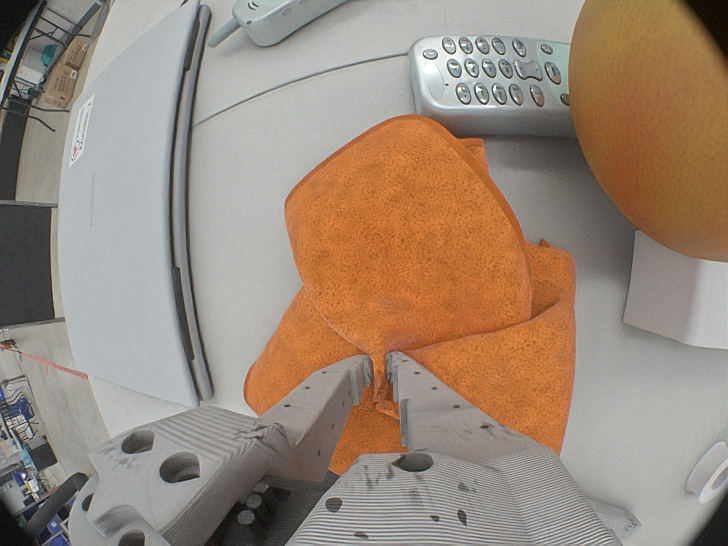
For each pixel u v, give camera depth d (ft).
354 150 0.329
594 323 0.319
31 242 1.242
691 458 0.255
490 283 0.277
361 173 0.312
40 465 6.412
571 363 0.224
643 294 0.263
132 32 0.479
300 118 0.384
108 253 0.417
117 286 0.415
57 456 7.455
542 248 0.292
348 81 0.365
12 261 1.076
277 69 0.386
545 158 0.319
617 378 0.311
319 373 0.245
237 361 0.437
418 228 0.304
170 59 0.359
